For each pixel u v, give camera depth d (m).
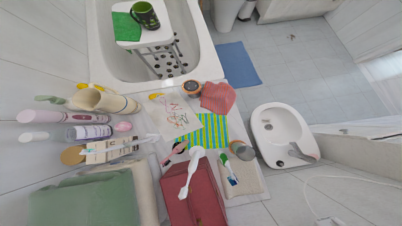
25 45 0.349
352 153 0.505
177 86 0.523
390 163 0.401
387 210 0.307
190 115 0.484
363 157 0.471
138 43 0.508
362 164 0.481
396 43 0.918
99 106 0.312
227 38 1.251
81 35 0.556
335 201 0.362
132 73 0.763
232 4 0.902
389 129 0.484
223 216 0.301
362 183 0.417
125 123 0.436
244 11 1.194
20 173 0.273
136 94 0.508
